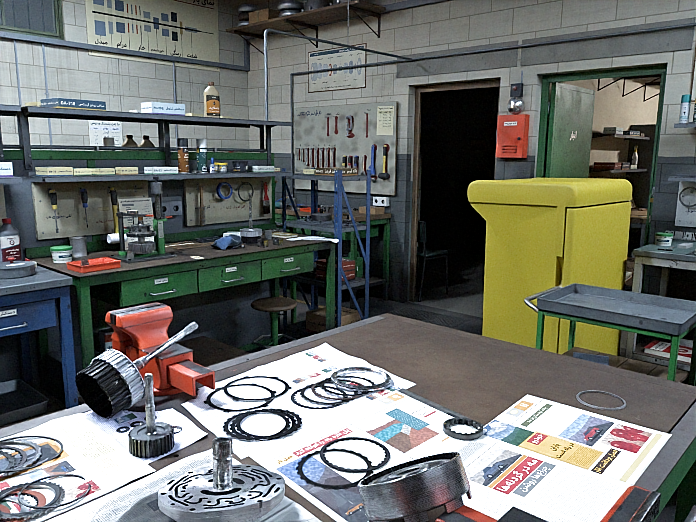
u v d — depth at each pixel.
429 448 1.210
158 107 3.411
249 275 3.466
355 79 5.869
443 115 10.067
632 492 0.733
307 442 1.230
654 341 3.863
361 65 5.751
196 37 6.414
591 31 4.306
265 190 4.169
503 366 1.687
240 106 6.967
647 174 6.553
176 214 3.703
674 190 4.080
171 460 1.154
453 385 1.544
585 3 4.316
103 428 1.284
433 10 5.179
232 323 4.210
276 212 6.113
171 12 6.162
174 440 1.233
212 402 1.423
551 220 3.272
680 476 1.230
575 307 2.603
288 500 1.023
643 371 2.721
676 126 3.805
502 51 4.788
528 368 1.673
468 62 5.006
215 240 3.488
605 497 1.041
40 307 2.615
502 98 4.849
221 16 6.619
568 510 1.003
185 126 6.466
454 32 5.068
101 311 3.475
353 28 5.811
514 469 1.132
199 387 1.514
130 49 5.892
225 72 6.753
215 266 3.294
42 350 3.203
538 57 4.595
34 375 3.244
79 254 3.216
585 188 3.218
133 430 1.198
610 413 1.384
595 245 3.389
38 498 1.018
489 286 3.628
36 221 3.114
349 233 5.550
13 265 2.659
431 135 9.871
